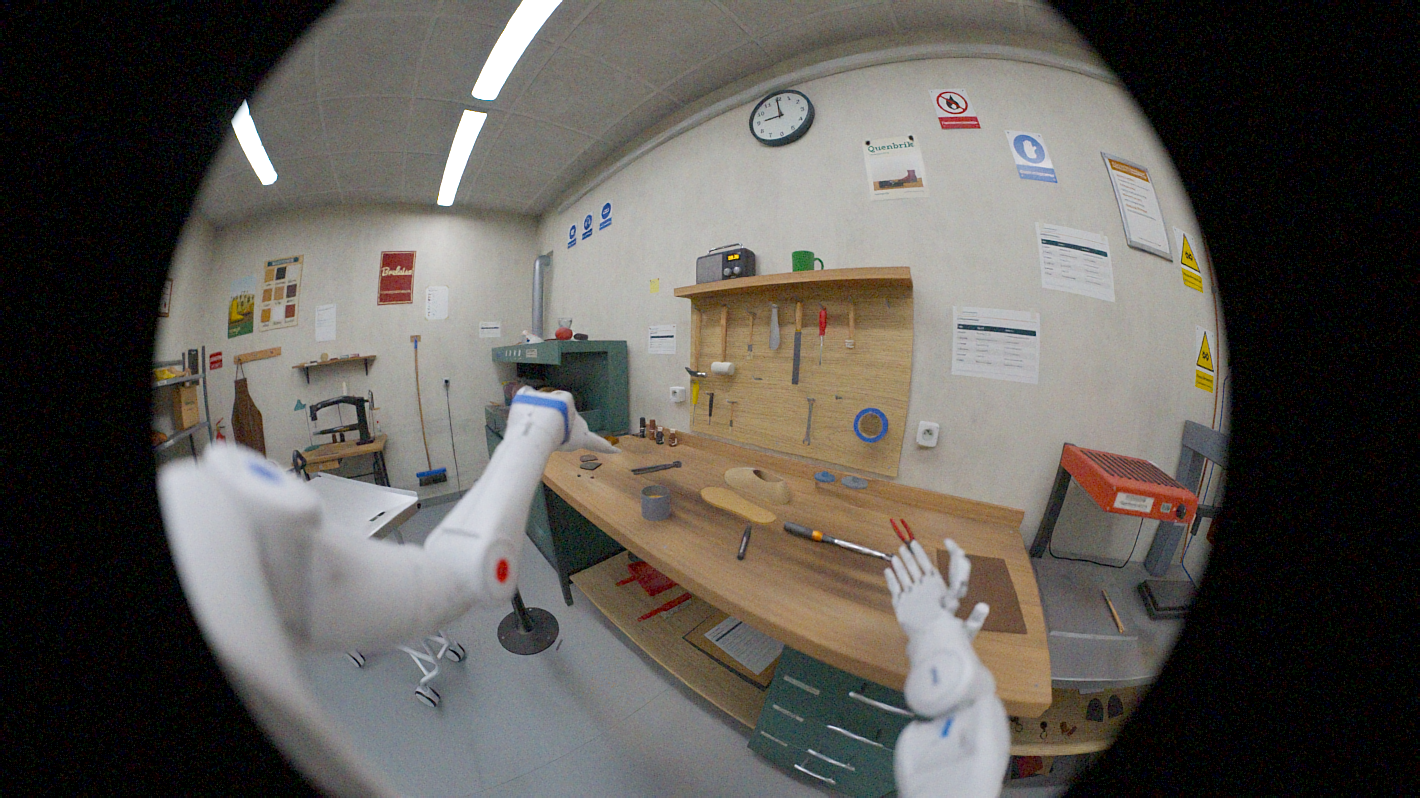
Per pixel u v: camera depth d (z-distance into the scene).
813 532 0.730
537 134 1.359
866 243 0.872
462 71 0.646
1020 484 0.610
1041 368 0.544
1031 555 0.515
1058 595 0.329
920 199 0.708
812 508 0.906
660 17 0.611
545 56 0.742
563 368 2.085
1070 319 0.446
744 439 1.309
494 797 0.343
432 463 2.262
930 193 0.679
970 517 0.715
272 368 0.983
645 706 0.907
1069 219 0.360
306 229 0.977
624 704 0.907
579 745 0.679
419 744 0.410
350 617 0.089
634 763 0.637
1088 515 0.411
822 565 0.633
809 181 0.952
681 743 0.739
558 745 0.658
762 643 1.051
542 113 1.169
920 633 0.236
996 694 0.191
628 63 0.890
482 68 0.682
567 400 0.513
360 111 0.502
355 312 1.566
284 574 0.051
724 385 1.345
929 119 0.580
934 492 0.810
